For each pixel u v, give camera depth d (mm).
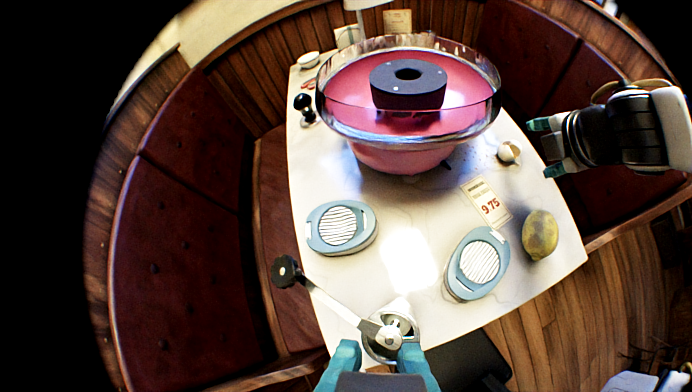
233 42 267
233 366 327
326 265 348
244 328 438
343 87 283
